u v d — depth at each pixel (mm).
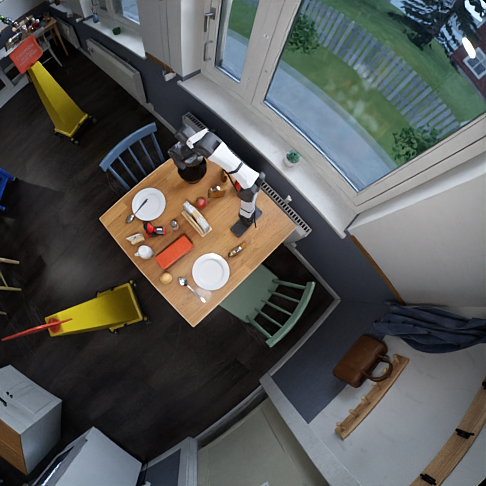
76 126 1813
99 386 1591
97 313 1101
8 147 1780
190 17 815
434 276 851
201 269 1194
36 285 1647
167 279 1098
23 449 695
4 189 1709
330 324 1775
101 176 1924
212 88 1300
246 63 1005
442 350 686
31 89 1943
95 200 1880
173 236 1207
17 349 1470
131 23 1244
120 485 981
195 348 1803
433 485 227
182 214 1226
